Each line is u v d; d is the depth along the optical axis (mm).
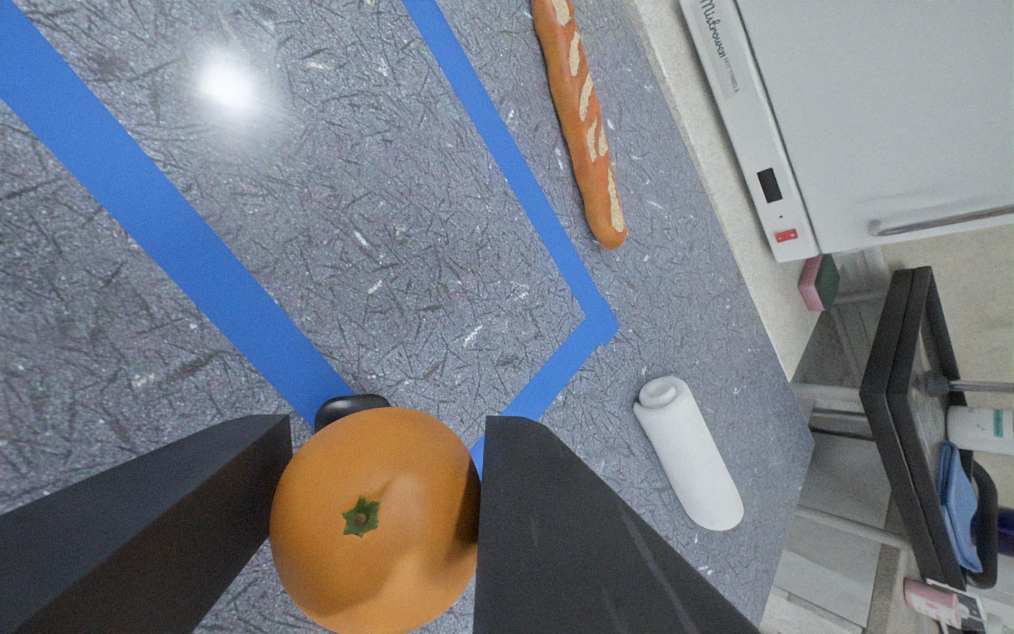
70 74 165
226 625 177
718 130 535
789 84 449
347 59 233
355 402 196
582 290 328
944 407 740
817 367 994
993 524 702
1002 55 340
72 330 158
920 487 562
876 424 555
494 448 78
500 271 282
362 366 221
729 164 544
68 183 162
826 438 1043
